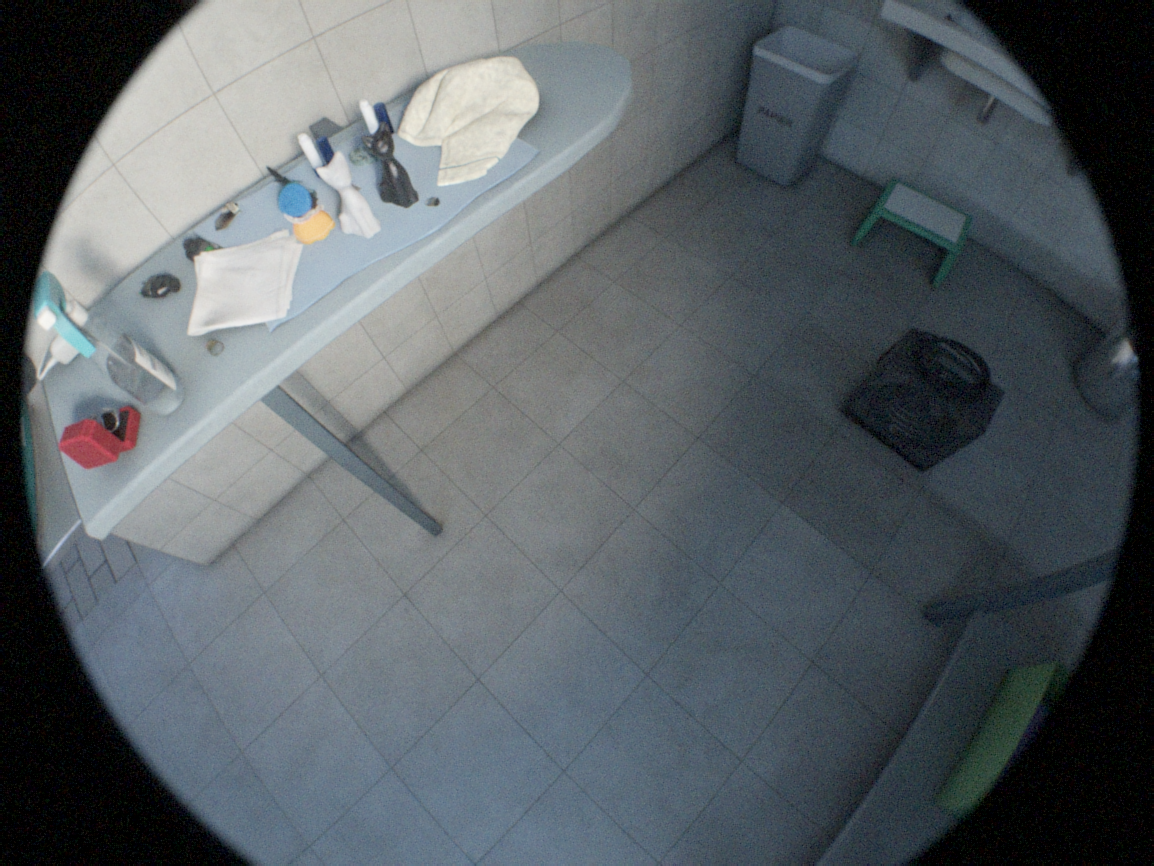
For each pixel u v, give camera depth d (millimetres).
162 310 601
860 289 1704
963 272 1734
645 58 1415
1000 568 1236
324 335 582
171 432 513
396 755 1102
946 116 1576
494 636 1229
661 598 1257
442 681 1181
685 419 1492
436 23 896
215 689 1170
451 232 639
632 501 1379
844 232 1839
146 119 627
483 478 1428
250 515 1353
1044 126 1316
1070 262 1552
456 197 665
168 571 1321
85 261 674
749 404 1507
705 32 1539
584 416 1510
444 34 924
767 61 1620
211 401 529
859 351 1582
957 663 949
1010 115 1395
